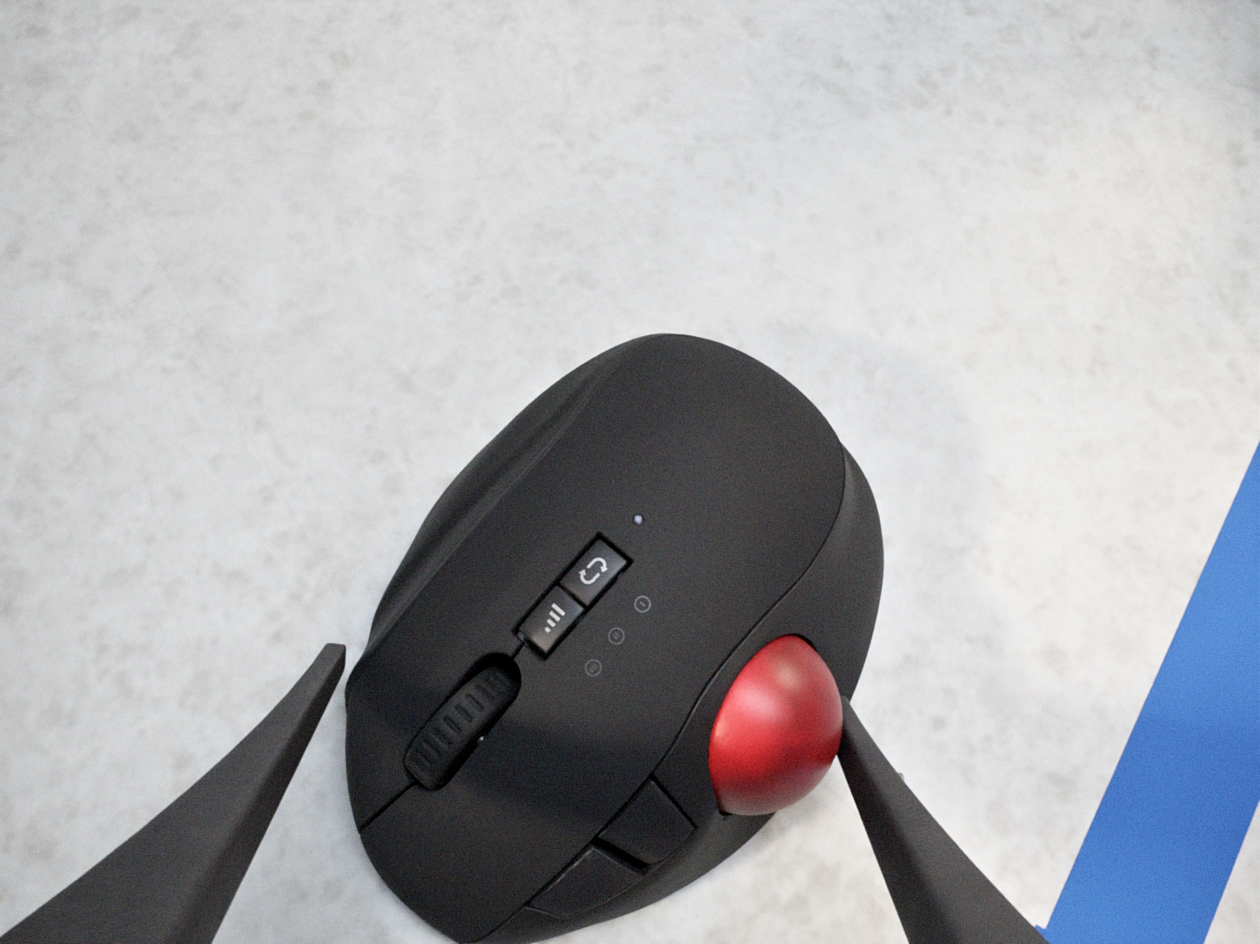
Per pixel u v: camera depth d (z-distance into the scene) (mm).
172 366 239
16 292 244
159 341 241
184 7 272
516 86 267
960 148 264
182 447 232
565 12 275
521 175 258
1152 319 249
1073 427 239
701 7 277
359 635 220
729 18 276
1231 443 239
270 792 152
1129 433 239
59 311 243
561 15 275
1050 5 280
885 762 179
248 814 142
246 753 155
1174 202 260
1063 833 210
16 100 262
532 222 254
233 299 245
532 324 245
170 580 222
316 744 212
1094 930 204
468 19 273
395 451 233
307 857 205
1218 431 240
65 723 212
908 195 259
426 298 246
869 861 207
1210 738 217
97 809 207
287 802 208
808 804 211
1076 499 234
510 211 255
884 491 233
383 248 250
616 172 259
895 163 262
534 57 270
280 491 230
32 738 211
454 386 239
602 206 256
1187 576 228
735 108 266
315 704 176
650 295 248
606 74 269
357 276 248
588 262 250
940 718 217
